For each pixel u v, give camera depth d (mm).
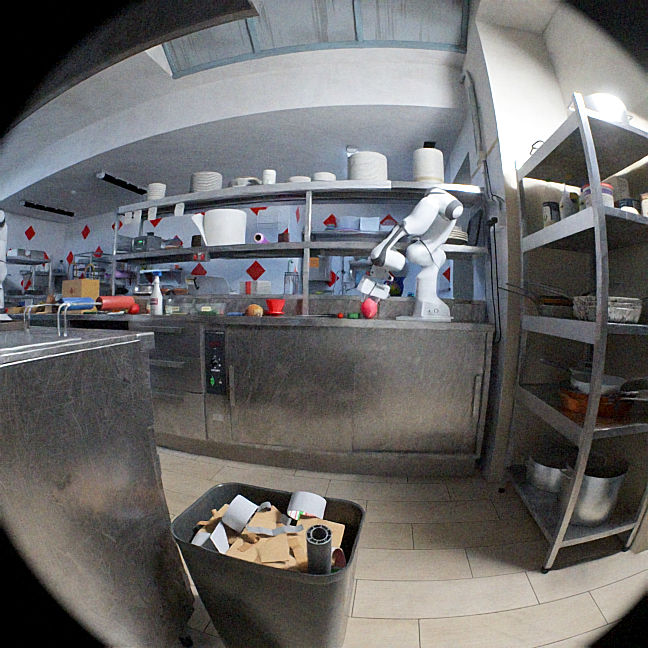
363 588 990
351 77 2255
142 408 598
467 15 1624
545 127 1567
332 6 1702
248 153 3180
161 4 850
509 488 1658
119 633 360
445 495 1656
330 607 532
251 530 631
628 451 1117
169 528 641
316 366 1844
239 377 1896
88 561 364
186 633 614
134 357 578
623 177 1137
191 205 2398
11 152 2347
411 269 5216
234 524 652
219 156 3184
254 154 3219
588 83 1189
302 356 1848
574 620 642
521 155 1605
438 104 2207
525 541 1169
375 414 1855
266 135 2792
